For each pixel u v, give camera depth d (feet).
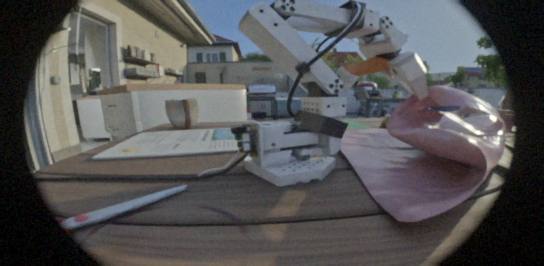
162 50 13.929
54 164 0.895
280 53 0.734
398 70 0.880
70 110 6.309
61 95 5.896
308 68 0.685
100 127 10.067
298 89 18.885
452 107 1.449
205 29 16.770
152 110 2.959
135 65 10.556
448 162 0.843
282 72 20.121
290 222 0.519
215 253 0.388
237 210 0.556
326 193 0.643
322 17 0.691
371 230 0.447
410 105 1.081
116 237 0.417
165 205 0.577
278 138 0.755
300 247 0.404
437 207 0.412
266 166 0.771
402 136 0.878
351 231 0.449
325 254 0.380
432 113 1.132
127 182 0.731
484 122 1.021
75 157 1.028
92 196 0.607
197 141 1.333
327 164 0.790
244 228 0.475
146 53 10.550
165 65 14.494
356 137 1.284
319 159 0.852
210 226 0.482
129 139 1.419
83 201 0.569
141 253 0.373
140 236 0.430
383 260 0.348
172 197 0.627
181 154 1.069
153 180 0.756
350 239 0.421
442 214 0.478
